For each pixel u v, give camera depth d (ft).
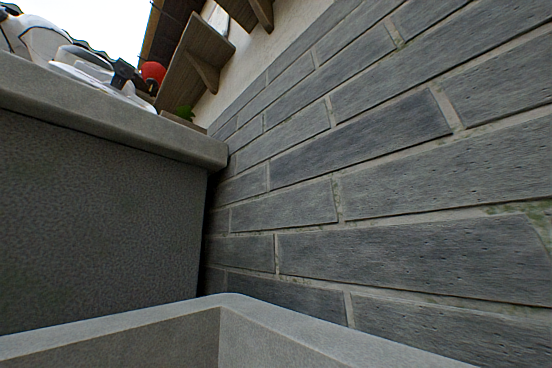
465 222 0.428
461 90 0.492
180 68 2.307
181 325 0.574
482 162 0.429
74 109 0.823
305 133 0.923
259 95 1.392
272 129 1.161
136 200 1.013
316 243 0.725
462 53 0.508
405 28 0.656
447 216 0.459
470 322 0.380
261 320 0.542
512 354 0.330
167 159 1.214
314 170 0.824
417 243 0.488
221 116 1.901
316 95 0.931
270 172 1.058
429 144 0.527
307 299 0.691
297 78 1.086
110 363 0.436
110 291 0.821
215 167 1.422
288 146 0.996
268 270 0.878
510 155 0.397
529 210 0.363
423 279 0.459
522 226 0.362
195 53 2.124
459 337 0.386
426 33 0.602
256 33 1.774
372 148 0.648
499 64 0.444
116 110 0.956
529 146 0.379
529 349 0.318
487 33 0.475
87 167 0.894
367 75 0.733
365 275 0.564
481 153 0.434
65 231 0.773
